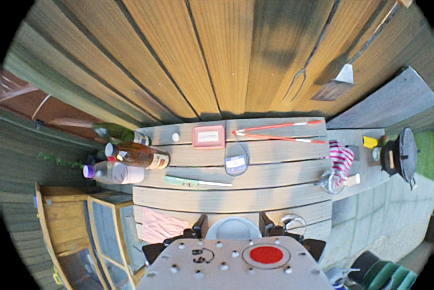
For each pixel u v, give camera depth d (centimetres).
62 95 19.8
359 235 86.8
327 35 15.7
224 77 31.8
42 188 39.2
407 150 29.4
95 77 22.1
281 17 14.7
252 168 48.6
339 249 88.1
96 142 102.9
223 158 50.3
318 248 6.8
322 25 14.2
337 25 12.7
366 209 93.3
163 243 9.1
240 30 17.8
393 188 88.8
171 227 46.0
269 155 49.0
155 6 11.8
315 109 49.8
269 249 6.5
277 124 51.1
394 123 50.5
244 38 19.4
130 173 39.5
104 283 47.5
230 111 52.6
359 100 37.2
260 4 13.3
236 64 26.6
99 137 96.8
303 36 17.1
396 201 82.1
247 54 23.3
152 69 25.3
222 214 46.1
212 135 47.9
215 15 15.2
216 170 49.6
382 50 12.2
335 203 102.5
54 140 68.8
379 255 65.3
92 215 72.1
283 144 49.3
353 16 9.2
